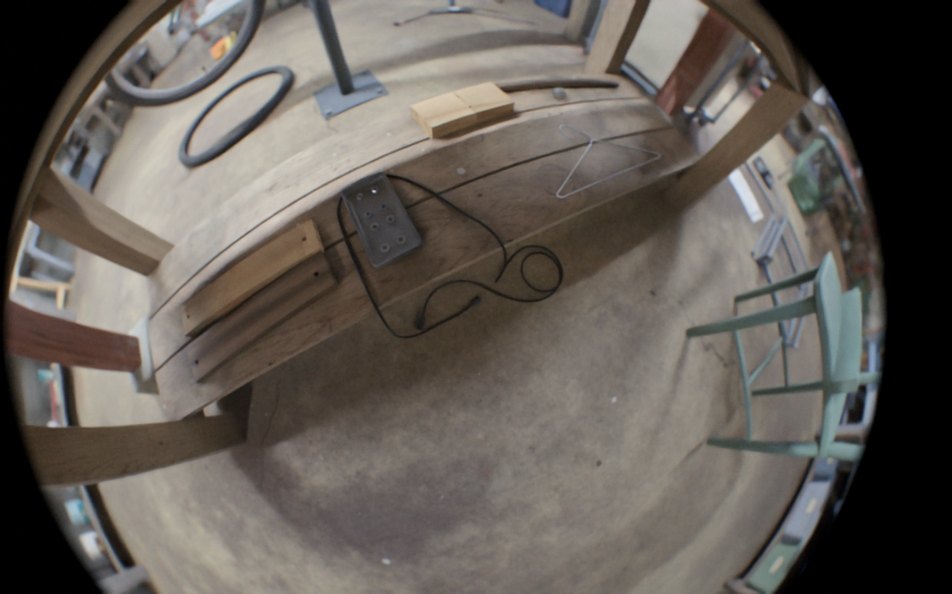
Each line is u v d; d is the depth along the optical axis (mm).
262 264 408
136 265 384
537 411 546
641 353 564
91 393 527
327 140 483
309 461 526
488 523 495
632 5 269
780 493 374
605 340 572
